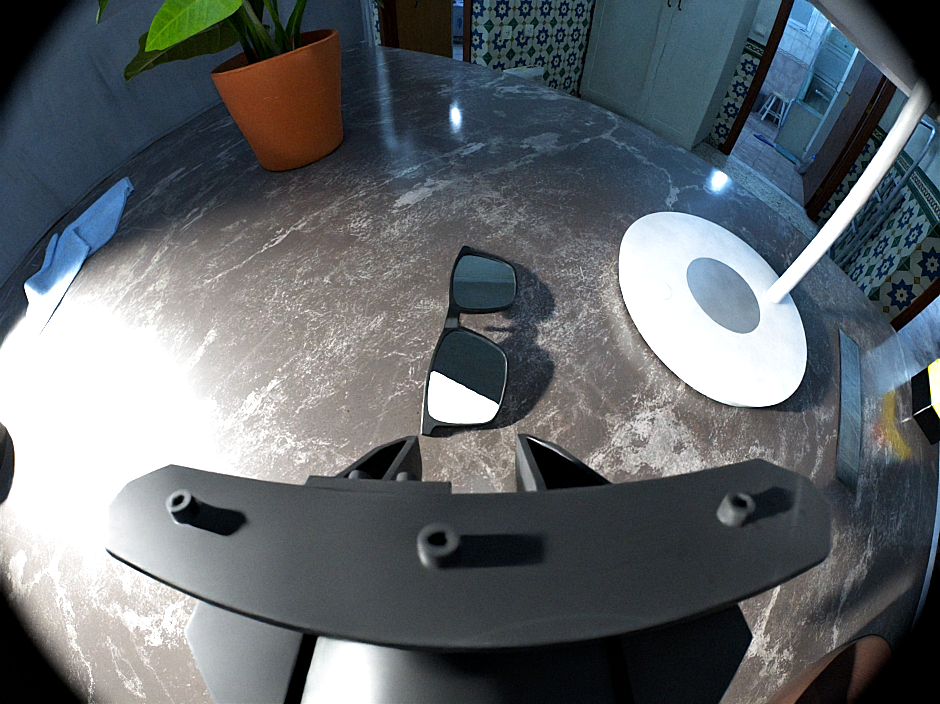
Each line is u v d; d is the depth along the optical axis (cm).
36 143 22.4
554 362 21.5
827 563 13.2
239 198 30.6
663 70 166.5
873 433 17.7
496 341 22.2
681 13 127.5
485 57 155.8
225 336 22.0
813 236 167.1
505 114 39.3
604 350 21.9
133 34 25.9
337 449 18.5
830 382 20.6
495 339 22.2
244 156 35.6
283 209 29.1
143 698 7.9
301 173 32.3
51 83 18.7
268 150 29.8
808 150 207.6
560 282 24.7
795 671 9.4
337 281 24.5
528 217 28.3
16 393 17.6
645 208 30.0
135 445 17.3
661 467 18.0
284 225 27.9
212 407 19.3
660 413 19.7
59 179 30.6
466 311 21.8
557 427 19.4
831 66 145.1
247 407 19.4
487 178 31.2
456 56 293.5
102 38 21.8
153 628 11.2
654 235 25.5
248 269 25.3
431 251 26.0
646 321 21.1
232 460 17.6
